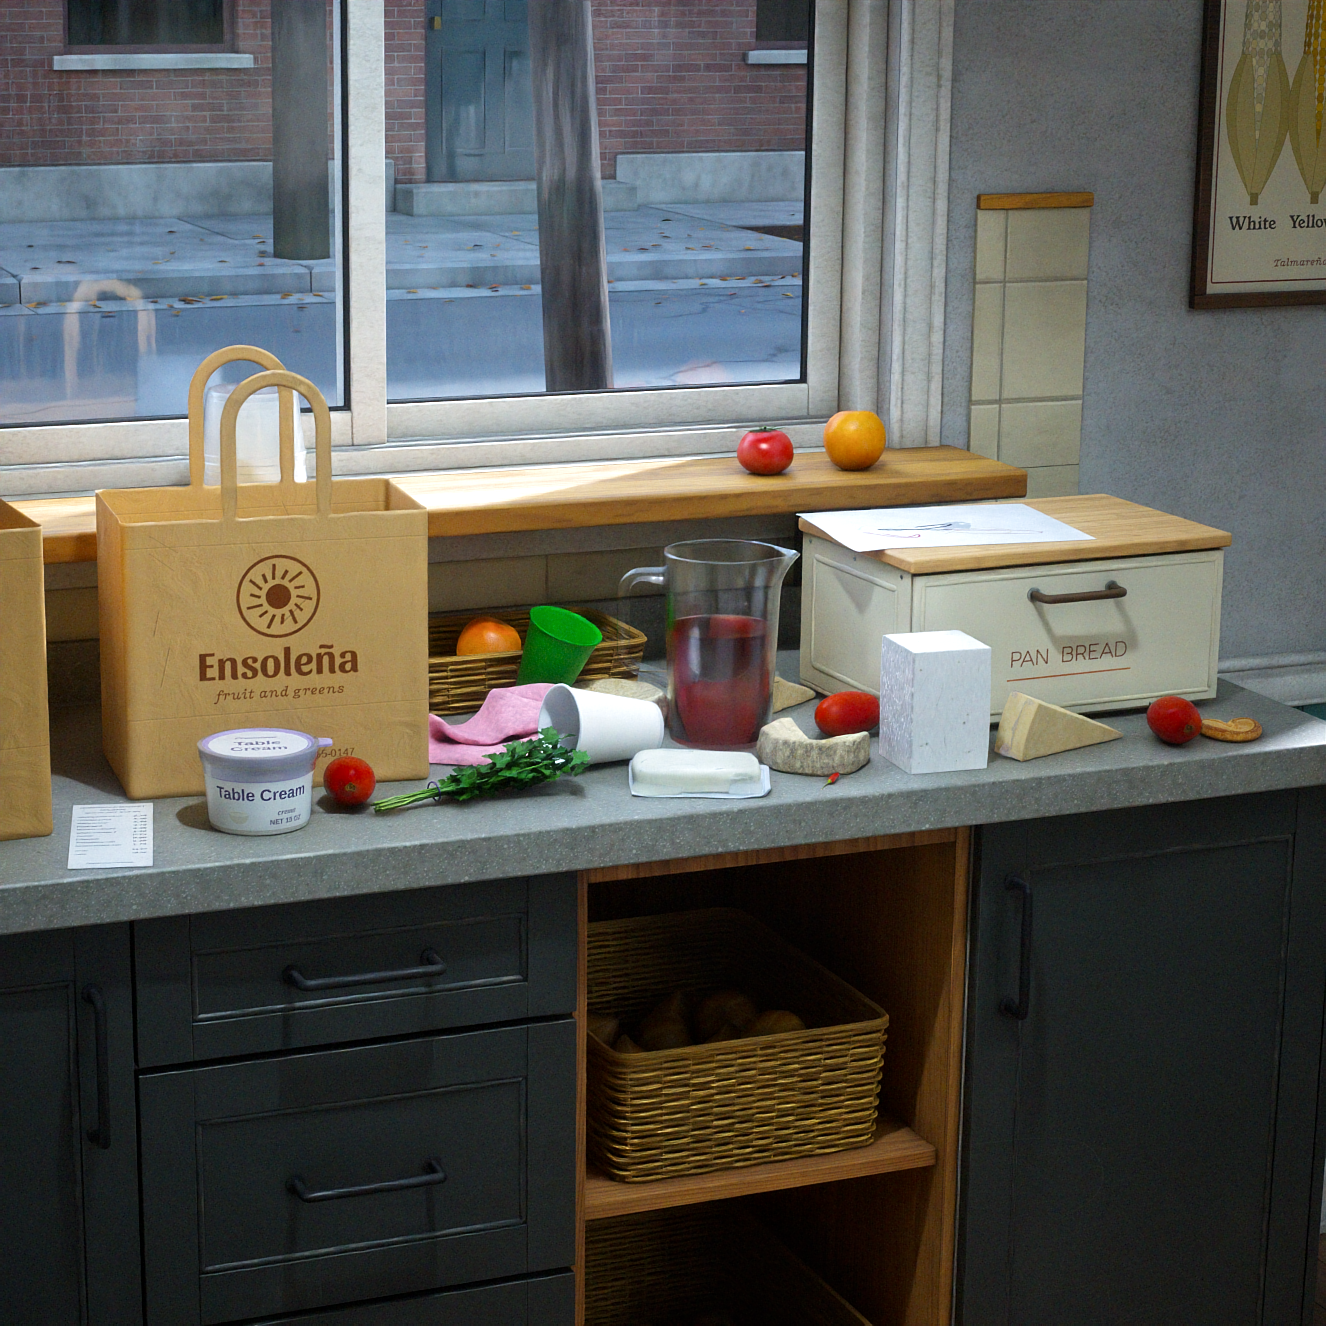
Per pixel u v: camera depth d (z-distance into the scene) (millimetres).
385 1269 3077
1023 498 3886
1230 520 4025
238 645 3078
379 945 3000
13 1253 2922
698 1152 3267
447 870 2979
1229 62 3870
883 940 3433
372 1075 3024
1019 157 3785
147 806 3058
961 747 3224
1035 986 3313
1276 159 3929
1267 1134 3484
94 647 3443
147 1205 2961
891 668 3240
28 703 2923
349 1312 3072
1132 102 3830
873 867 3442
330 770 3048
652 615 3706
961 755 3227
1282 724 3434
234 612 3069
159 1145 2952
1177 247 3902
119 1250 2959
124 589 3031
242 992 2955
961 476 3624
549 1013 3085
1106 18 3790
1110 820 3299
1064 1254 3409
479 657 3410
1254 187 3925
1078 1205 3401
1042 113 3784
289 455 3241
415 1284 3094
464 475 3575
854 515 3525
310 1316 3057
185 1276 2993
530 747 3140
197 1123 2966
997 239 3789
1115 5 3791
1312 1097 3492
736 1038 3463
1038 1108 3351
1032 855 3270
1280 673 4094
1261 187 3929
